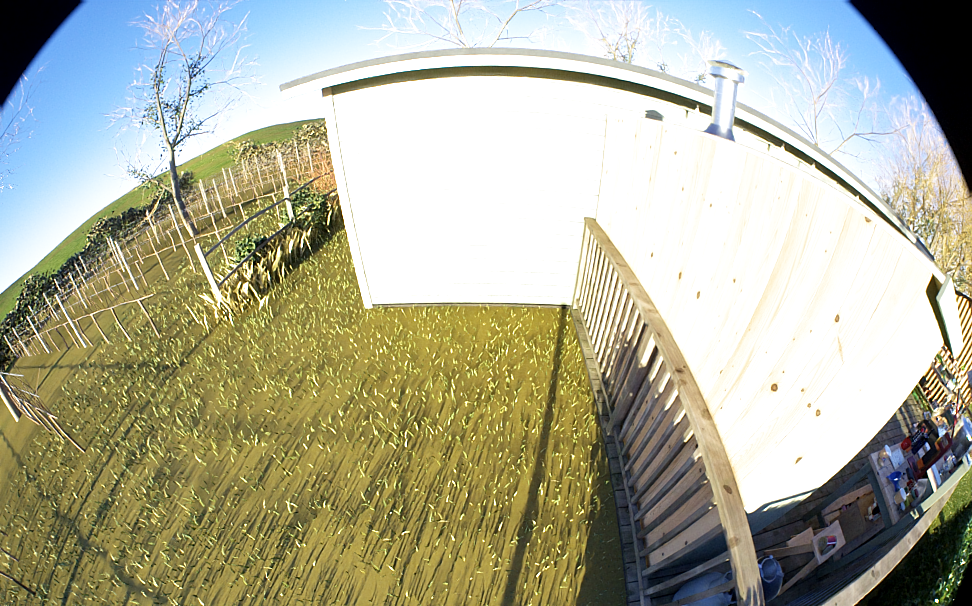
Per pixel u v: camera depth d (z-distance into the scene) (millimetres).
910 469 673
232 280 3800
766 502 834
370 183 2583
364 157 2398
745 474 879
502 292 3379
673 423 1376
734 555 751
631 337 1973
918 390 1858
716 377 1120
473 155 2382
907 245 183
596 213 2655
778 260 696
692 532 1162
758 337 847
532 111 2053
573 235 2850
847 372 448
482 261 3135
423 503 2019
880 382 358
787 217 607
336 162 2402
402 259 3159
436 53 1528
